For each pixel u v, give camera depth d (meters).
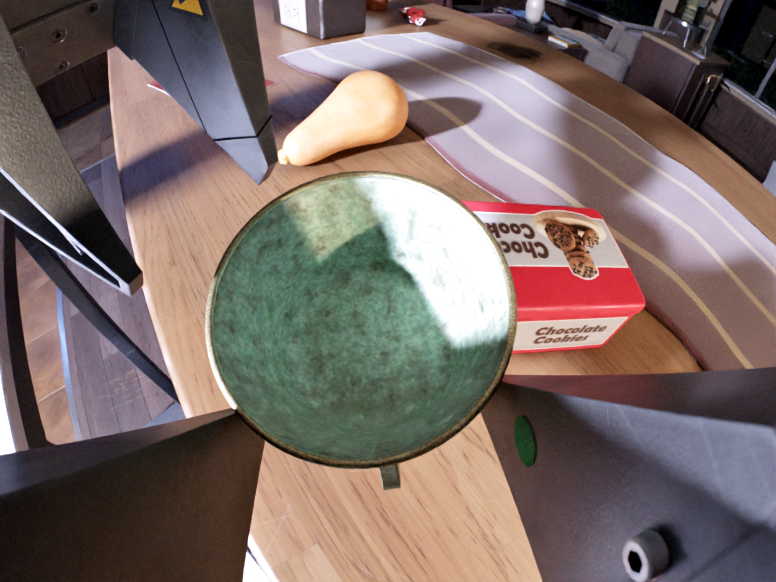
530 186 0.293
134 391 1.102
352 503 0.158
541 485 0.063
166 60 0.094
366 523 0.152
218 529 0.063
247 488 0.084
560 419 0.055
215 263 0.240
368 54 0.477
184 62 0.092
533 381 0.075
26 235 0.395
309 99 0.384
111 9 0.085
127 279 0.078
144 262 0.240
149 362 0.756
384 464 0.076
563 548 0.051
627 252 0.253
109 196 1.718
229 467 0.076
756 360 0.195
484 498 0.159
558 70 0.504
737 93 2.164
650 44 1.548
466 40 0.558
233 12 0.080
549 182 0.299
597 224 0.202
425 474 0.166
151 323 1.263
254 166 0.111
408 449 0.077
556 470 0.056
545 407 0.060
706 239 0.271
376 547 0.146
